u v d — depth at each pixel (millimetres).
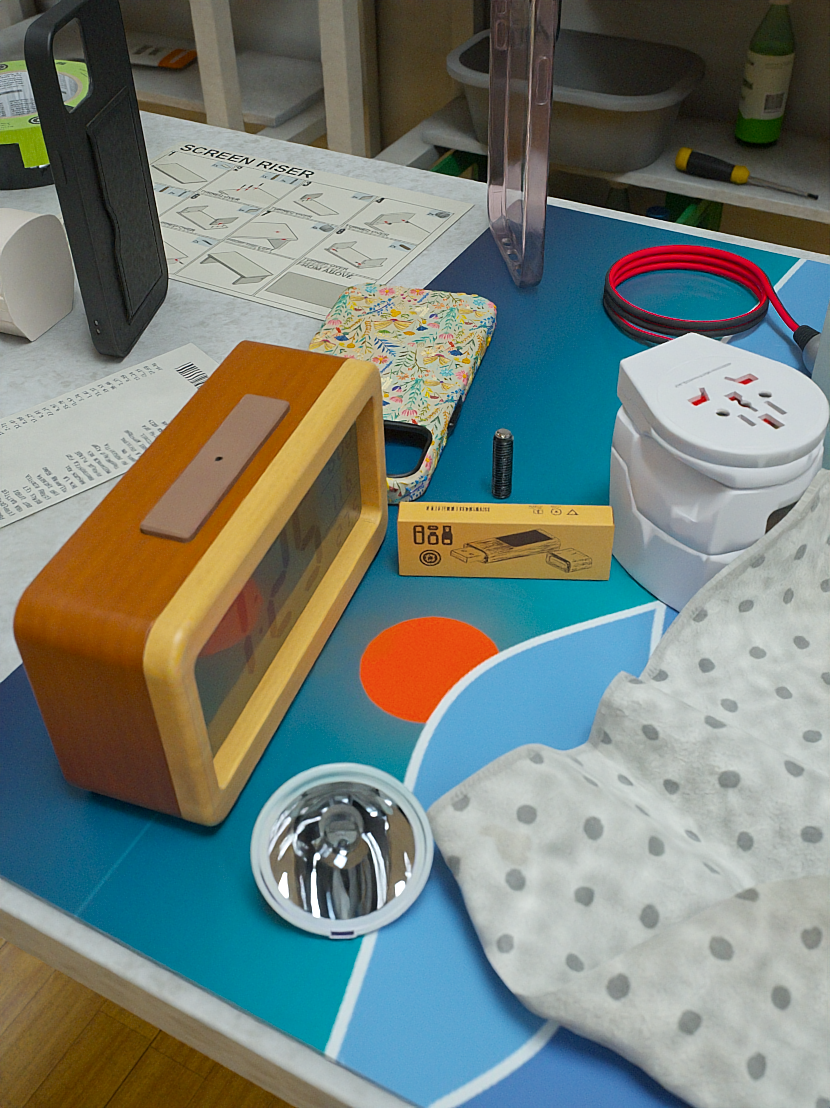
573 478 478
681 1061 281
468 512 421
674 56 1708
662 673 391
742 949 289
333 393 381
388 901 325
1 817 360
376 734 381
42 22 462
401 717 386
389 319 552
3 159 689
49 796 365
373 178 702
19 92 757
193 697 313
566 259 616
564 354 548
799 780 331
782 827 329
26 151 688
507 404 518
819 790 330
